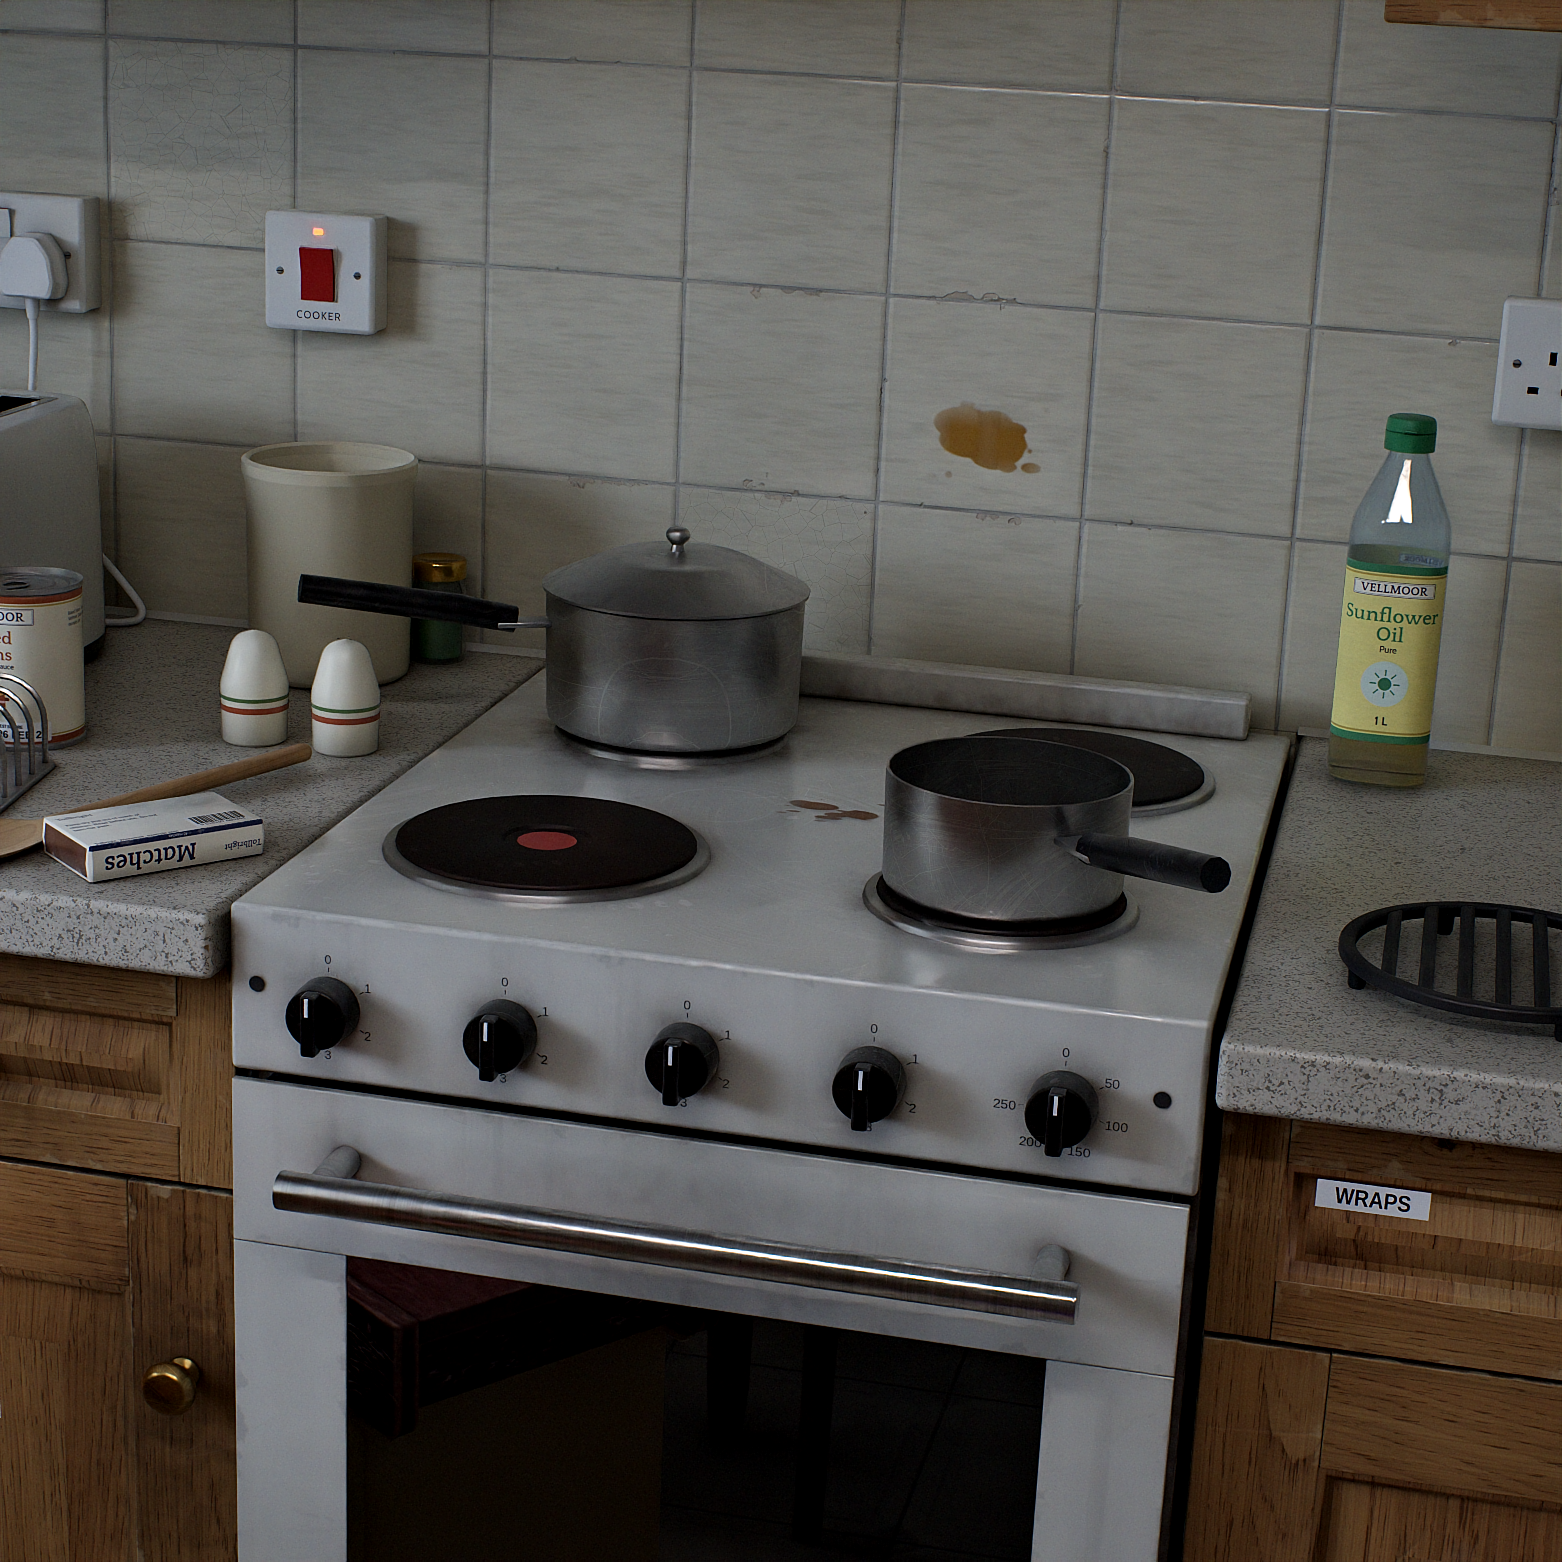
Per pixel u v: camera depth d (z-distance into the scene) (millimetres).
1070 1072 1563
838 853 1789
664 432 2169
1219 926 1690
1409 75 1983
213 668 2159
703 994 1602
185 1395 1742
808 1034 1594
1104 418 2092
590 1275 1656
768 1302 1635
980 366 2102
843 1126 1603
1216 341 2060
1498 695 2080
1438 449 2044
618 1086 1628
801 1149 1631
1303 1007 1580
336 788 1885
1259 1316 1605
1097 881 1656
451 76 2134
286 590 2090
